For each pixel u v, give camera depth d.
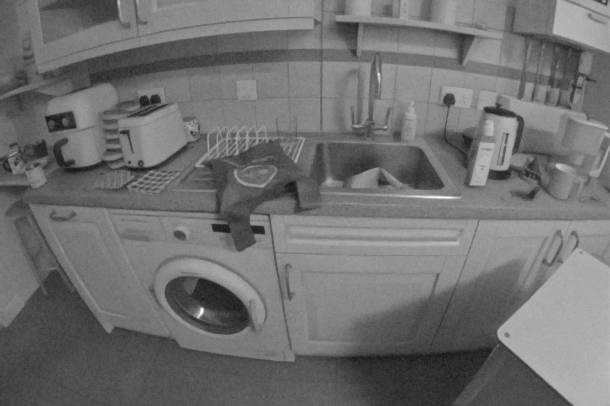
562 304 0.498
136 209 0.805
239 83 1.132
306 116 1.222
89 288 1.021
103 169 0.922
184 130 1.057
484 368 0.500
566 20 0.722
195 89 1.146
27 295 1.280
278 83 1.145
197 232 0.842
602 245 0.863
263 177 0.789
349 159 1.180
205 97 1.167
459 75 1.114
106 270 0.946
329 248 0.851
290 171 0.825
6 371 0.838
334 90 1.163
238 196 0.752
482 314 1.036
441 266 0.891
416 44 1.056
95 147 0.893
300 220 0.800
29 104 1.106
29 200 0.757
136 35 0.742
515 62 1.067
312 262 0.881
